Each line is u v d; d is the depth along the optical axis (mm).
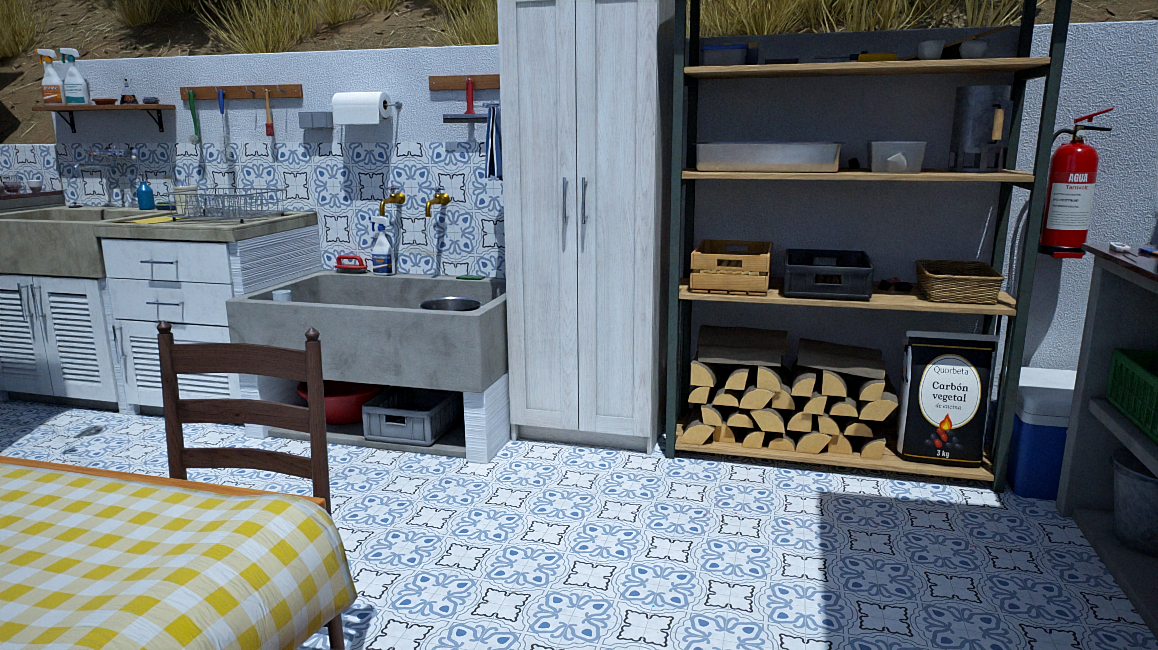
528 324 3071
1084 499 2542
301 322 3041
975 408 2750
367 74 3467
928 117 2915
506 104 2874
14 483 1160
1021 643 1953
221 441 3252
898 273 3075
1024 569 2275
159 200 3920
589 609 2104
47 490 1137
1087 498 2539
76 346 3524
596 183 2864
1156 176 2767
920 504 2667
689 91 3075
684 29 2656
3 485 1154
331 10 4793
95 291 3415
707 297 2858
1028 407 2640
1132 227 2824
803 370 2986
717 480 2860
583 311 2989
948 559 2331
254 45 4418
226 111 3701
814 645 1952
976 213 2949
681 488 2799
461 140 3424
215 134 3747
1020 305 2582
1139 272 2015
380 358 2985
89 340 3496
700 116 3132
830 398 3020
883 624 2031
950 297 2693
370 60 3448
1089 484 2527
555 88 2820
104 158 3948
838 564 2309
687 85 2942
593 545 2424
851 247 3098
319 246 3732
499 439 3119
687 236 3214
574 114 2817
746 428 3120
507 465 3000
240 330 3128
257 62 3597
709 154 2788
